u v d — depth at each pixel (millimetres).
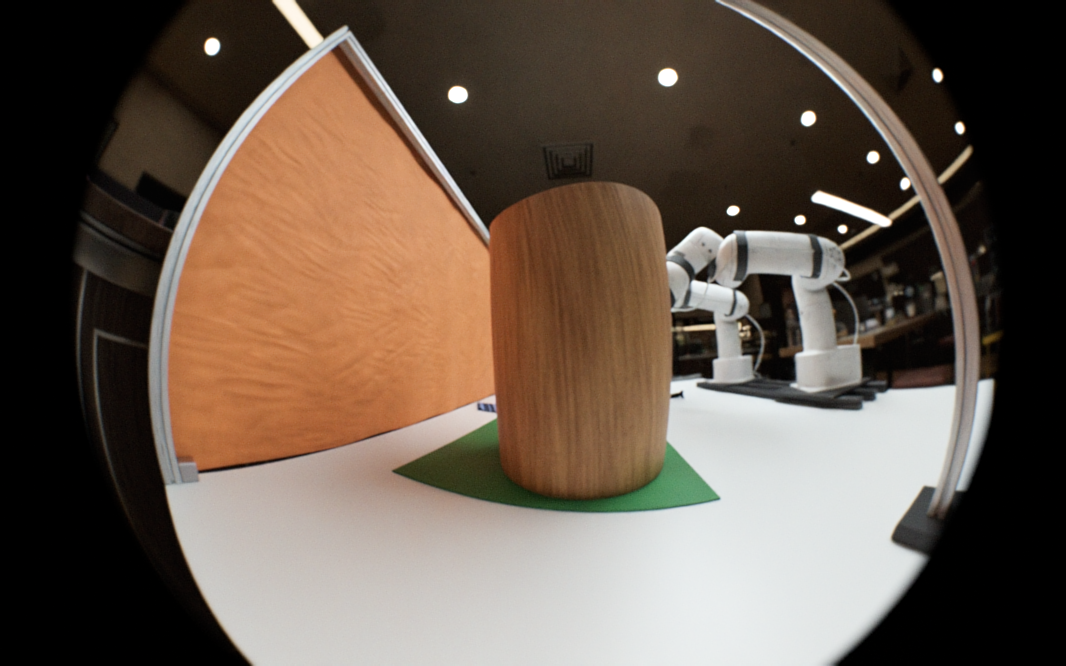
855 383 179
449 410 533
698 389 702
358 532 92
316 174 206
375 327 337
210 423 70
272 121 117
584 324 196
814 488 76
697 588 51
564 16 726
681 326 4755
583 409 184
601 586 71
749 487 125
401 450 262
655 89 1149
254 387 132
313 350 217
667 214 2698
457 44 872
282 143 143
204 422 63
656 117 1390
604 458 175
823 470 87
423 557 88
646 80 1094
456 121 1488
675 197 2348
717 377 635
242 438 101
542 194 227
